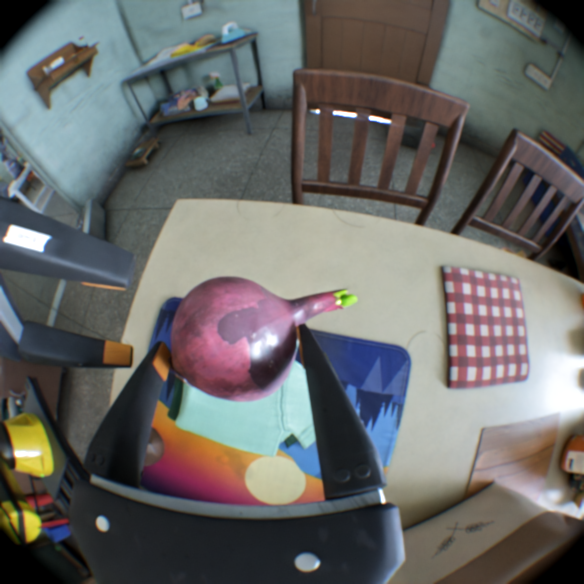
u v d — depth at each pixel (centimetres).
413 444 22.1
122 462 5.8
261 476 21.7
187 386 24.1
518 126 105.2
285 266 31.2
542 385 21.5
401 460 21.5
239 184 137.0
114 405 7.7
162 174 149.7
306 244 32.2
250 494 20.7
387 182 54.5
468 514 13.5
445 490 18.7
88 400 92.0
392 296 28.9
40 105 48.6
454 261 30.2
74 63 45.7
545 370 22.3
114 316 110.2
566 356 22.1
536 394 21.2
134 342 28.4
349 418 7.0
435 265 30.2
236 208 35.3
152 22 73.3
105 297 115.0
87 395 93.1
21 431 13.8
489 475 18.0
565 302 25.8
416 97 32.3
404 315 28.0
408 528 16.9
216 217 34.9
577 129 58.2
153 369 10.4
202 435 21.7
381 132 154.1
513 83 72.7
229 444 21.6
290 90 154.0
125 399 8.1
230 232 33.7
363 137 45.2
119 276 6.4
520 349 23.6
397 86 31.3
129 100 127.0
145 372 9.8
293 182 58.4
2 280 5.2
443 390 24.1
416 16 61.8
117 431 6.5
